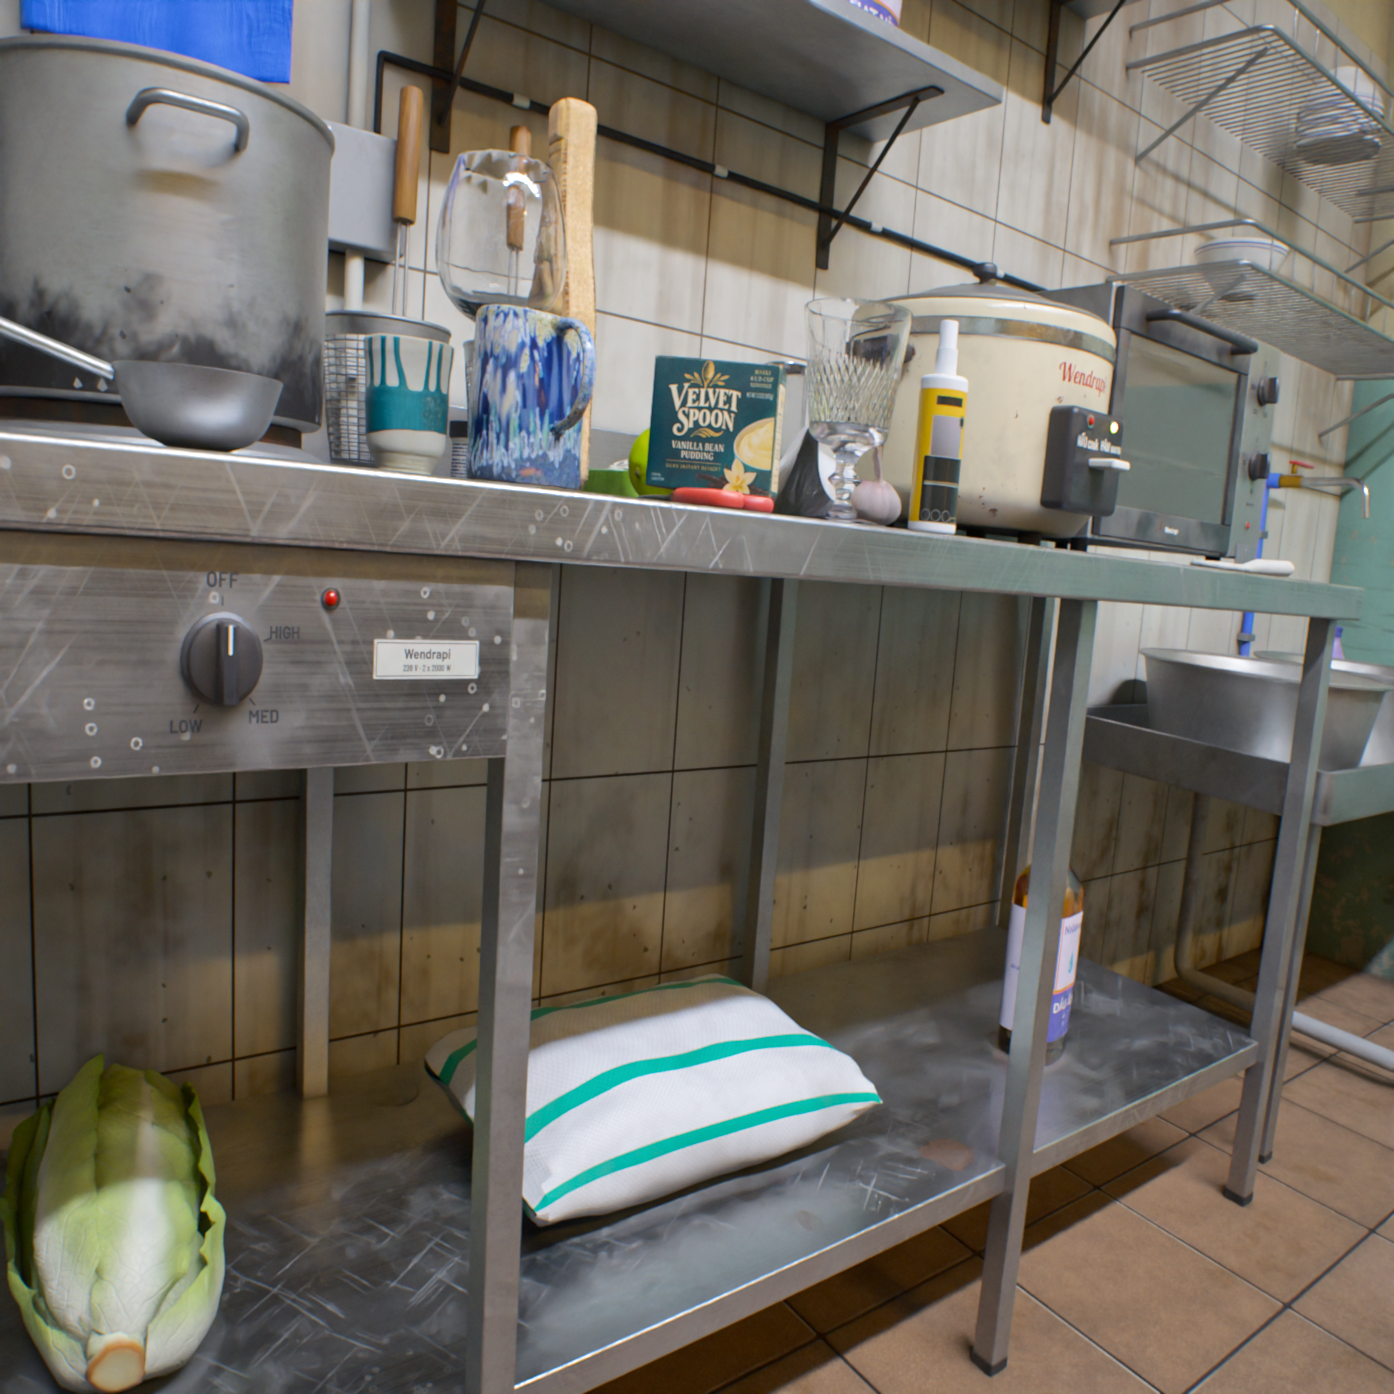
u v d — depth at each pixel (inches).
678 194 53.37
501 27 46.60
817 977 64.85
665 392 33.76
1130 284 76.97
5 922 39.76
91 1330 28.47
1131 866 89.41
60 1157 31.60
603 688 54.87
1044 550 39.30
